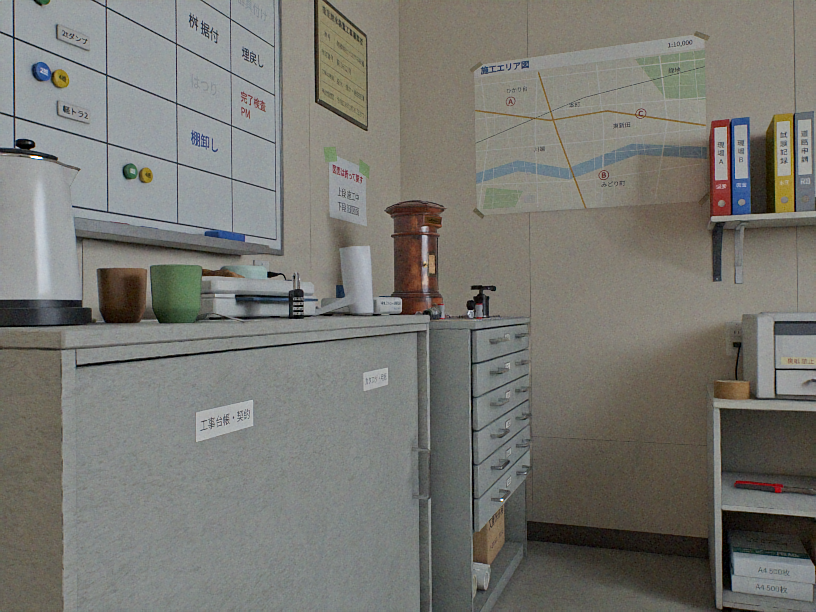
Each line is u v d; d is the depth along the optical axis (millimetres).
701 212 2540
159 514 897
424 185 2905
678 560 2519
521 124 2764
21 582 769
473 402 1903
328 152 2326
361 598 1514
